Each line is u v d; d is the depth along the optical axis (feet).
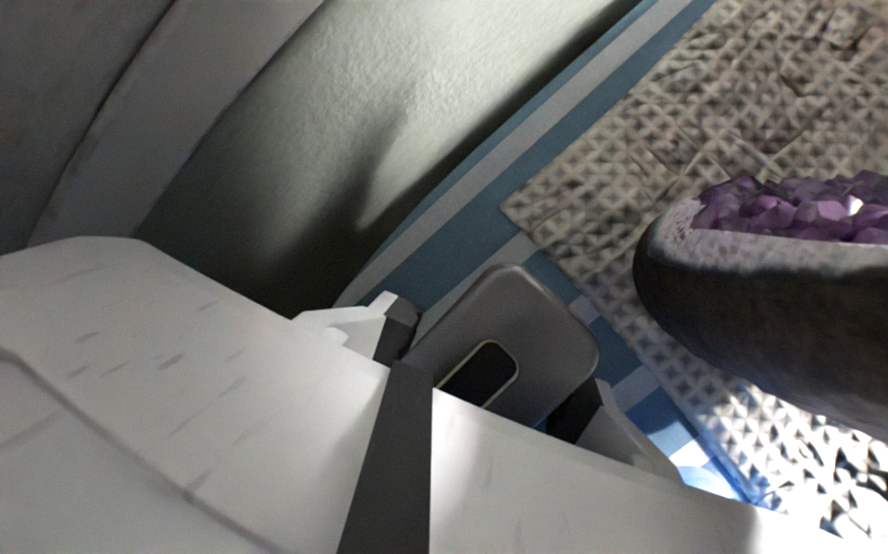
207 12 0.283
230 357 0.179
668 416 0.381
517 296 0.292
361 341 0.318
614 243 0.421
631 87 0.437
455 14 0.508
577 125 0.456
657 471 0.230
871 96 0.327
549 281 0.447
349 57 0.455
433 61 0.565
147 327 0.173
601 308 0.418
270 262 0.731
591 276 0.426
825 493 0.303
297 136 0.509
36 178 0.296
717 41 0.398
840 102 0.340
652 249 0.307
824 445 0.310
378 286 0.525
